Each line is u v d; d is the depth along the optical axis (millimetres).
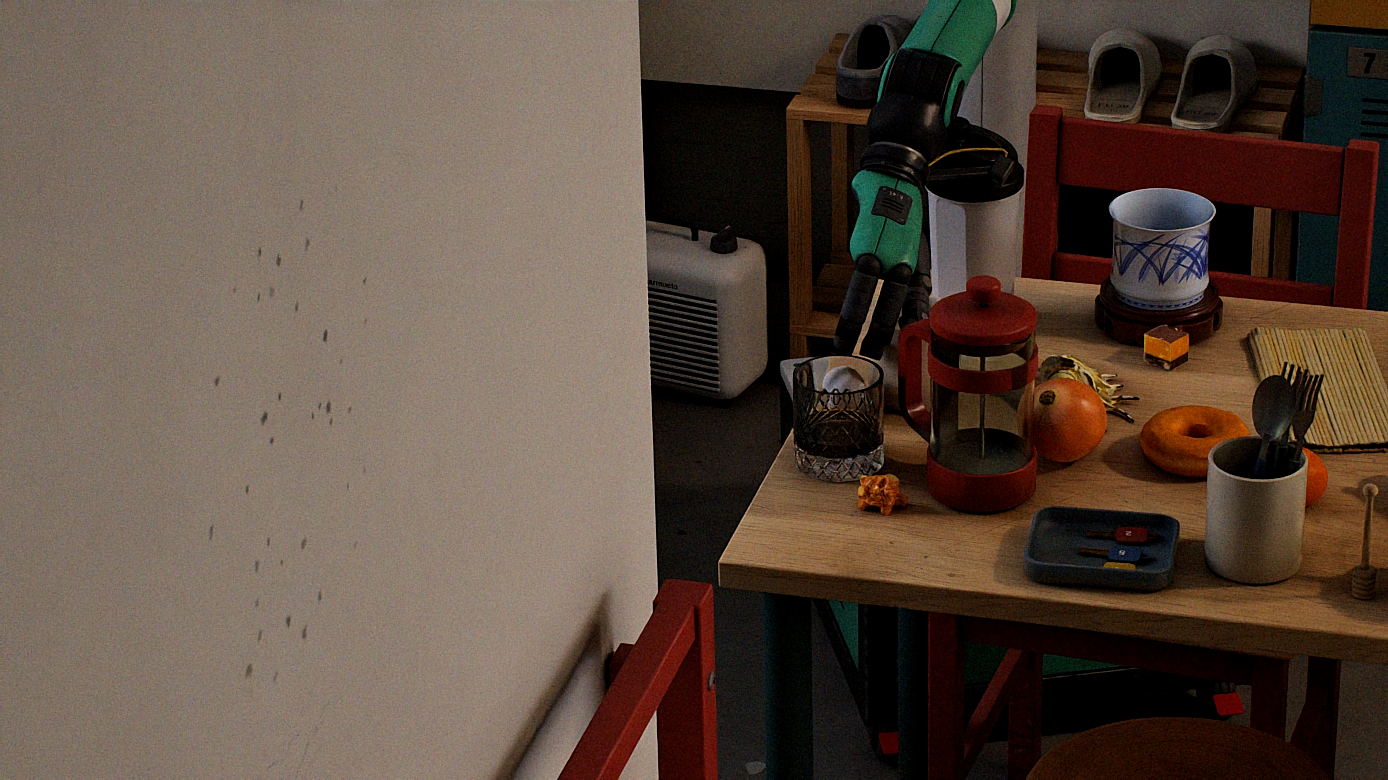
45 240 1175
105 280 1223
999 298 3352
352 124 1434
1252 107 5042
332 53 1405
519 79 1631
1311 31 4743
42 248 1174
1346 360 3624
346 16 1415
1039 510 3338
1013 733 4293
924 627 3973
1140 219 3722
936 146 3559
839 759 4375
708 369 5166
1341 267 3936
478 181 1590
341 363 1449
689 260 5127
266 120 1347
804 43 5327
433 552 1581
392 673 1545
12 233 1152
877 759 4373
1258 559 3238
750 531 3360
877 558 3310
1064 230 5535
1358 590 3223
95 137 1204
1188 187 3970
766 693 3404
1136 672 4357
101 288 1221
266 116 1347
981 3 3722
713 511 4930
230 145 1316
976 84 4346
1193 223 3708
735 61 5369
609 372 1816
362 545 1493
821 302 5260
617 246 1808
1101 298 3708
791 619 3354
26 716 1198
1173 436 3430
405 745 1571
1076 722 4437
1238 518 3225
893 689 4307
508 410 1664
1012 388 3326
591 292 1772
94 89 1200
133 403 1256
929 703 3915
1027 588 3256
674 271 5129
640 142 1828
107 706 1260
